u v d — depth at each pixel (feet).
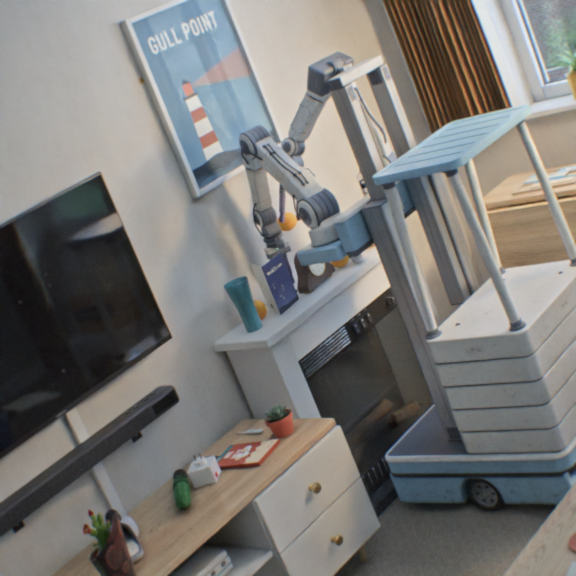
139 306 11.397
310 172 12.641
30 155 10.909
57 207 10.791
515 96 14.187
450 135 11.381
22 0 10.977
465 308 11.757
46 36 11.155
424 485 12.130
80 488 10.970
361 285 13.074
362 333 13.071
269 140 12.009
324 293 12.524
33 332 10.471
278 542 10.684
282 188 12.758
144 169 11.920
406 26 14.537
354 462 11.550
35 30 11.064
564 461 10.909
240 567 10.633
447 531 11.800
